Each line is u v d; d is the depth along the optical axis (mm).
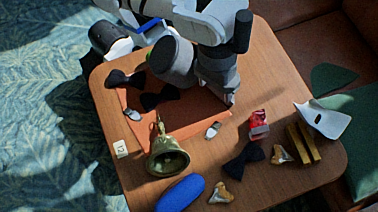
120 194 1890
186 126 1211
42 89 2180
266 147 1166
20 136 2059
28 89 2186
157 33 1435
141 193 1127
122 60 1335
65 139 2036
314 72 1609
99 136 2032
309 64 1627
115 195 1889
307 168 1130
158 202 1076
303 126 1150
